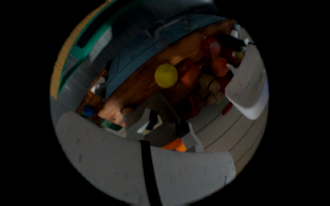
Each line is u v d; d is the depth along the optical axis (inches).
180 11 26.15
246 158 7.79
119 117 12.58
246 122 12.67
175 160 2.13
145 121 3.25
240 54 10.49
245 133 11.67
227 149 12.84
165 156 2.14
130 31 27.83
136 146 2.08
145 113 3.57
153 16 25.91
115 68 17.84
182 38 8.37
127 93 10.50
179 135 4.01
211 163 2.33
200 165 2.18
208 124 18.51
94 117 35.53
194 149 3.10
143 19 25.77
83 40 15.16
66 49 5.33
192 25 10.48
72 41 5.33
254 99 2.18
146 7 21.63
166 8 23.96
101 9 4.62
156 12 24.72
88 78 32.52
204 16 12.14
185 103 16.56
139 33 29.85
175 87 12.84
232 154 11.35
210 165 2.25
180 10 25.69
